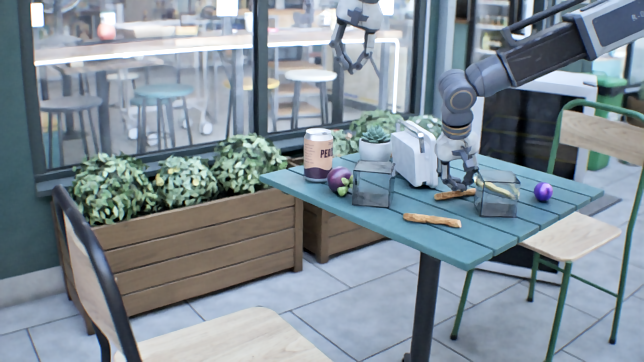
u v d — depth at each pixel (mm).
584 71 4227
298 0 8968
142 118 2832
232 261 2182
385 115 2595
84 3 7513
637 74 5700
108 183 1846
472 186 1316
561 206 1198
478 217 1129
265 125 2564
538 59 986
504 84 1016
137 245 1909
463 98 1026
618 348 1862
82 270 795
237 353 1105
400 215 1131
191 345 1122
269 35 2608
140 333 1909
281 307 2128
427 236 1036
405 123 1323
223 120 5109
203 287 2128
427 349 1458
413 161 1257
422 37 3035
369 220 1102
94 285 762
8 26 1756
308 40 2751
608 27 944
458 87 1014
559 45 974
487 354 1856
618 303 1828
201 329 1180
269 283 2303
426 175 1267
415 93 3119
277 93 5080
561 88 2086
